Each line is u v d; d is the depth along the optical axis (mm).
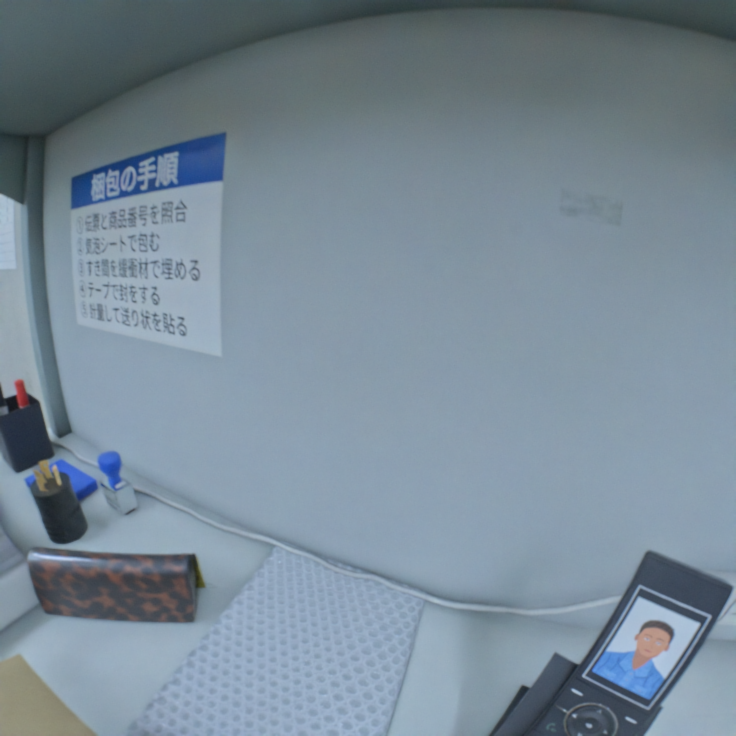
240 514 387
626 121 164
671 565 124
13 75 196
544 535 258
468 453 265
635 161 170
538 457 245
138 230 333
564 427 232
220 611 278
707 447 192
